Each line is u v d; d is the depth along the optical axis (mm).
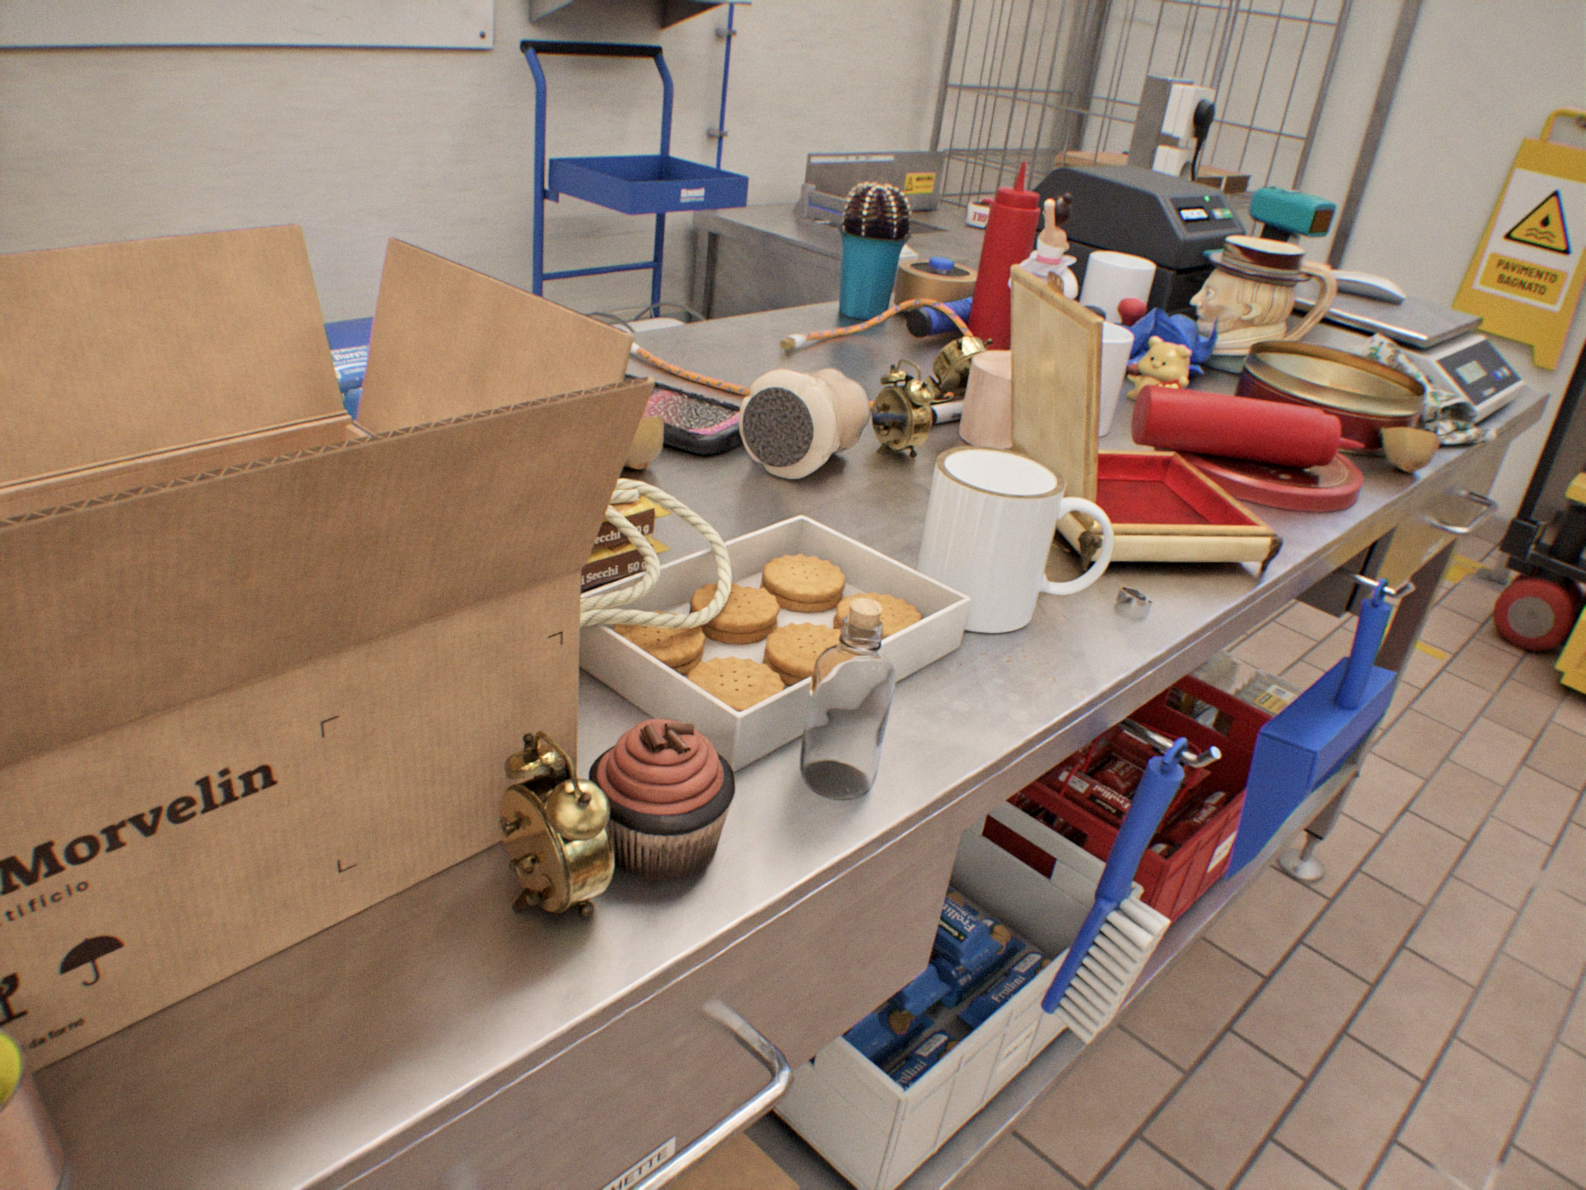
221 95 1823
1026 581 700
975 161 3006
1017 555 686
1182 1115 1419
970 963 1166
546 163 2324
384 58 1990
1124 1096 1438
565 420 380
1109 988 811
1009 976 1198
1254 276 1258
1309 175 3071
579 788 435
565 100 2290
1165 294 1416
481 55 2118
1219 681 1728
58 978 364
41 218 1710
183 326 518
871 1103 968
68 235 1749
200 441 527
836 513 848
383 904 462
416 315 535
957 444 1006
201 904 396
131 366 503
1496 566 2998
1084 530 799
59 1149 340
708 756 492
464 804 475
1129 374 1174
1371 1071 1505
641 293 2656
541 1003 427
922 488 909
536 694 479
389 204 2122
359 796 431
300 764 404
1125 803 1384
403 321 542
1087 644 715
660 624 615
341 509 338
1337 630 2662
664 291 2703
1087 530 797
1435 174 2839
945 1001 1191
